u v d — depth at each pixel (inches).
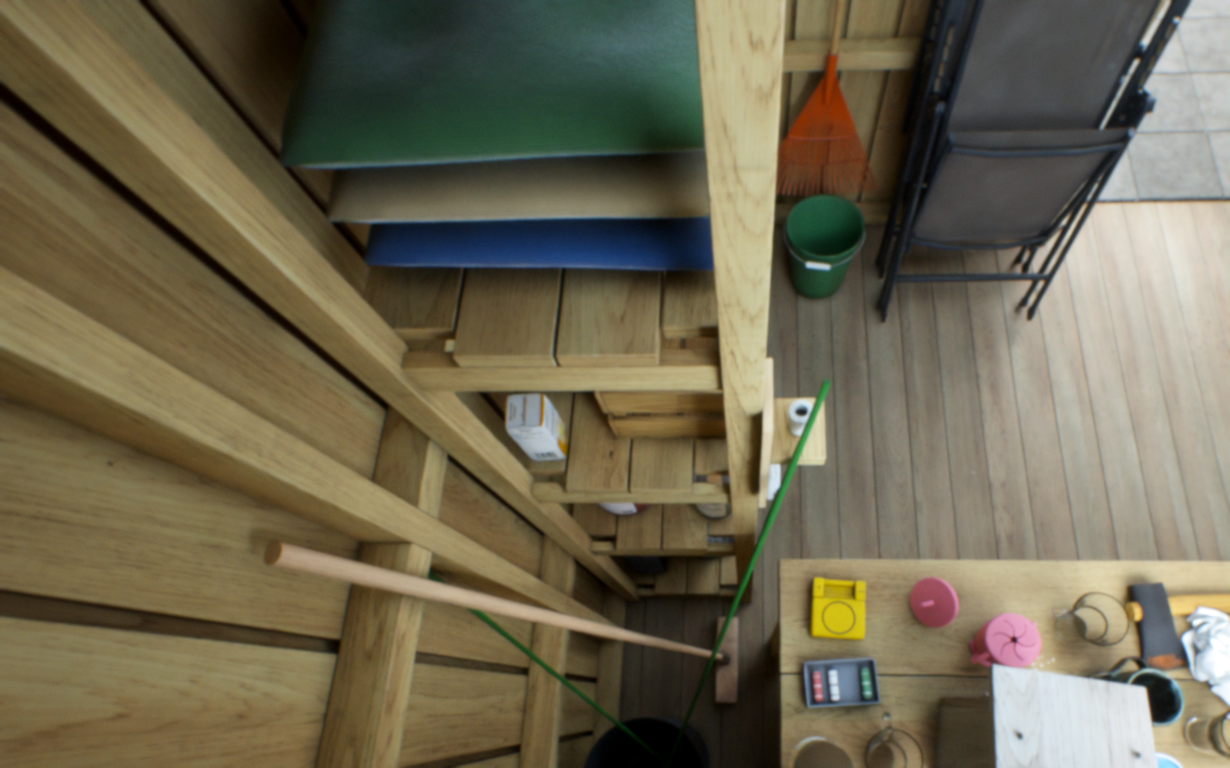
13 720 14.08
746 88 11.64
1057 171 62.75
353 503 22.46
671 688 70.31
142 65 16.97
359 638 25.33
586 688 64.55
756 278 16.88
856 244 75.33
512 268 22.82
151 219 17.98
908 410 79.55
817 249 85.60
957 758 30.74
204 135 14.42
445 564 30.93
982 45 55.79
